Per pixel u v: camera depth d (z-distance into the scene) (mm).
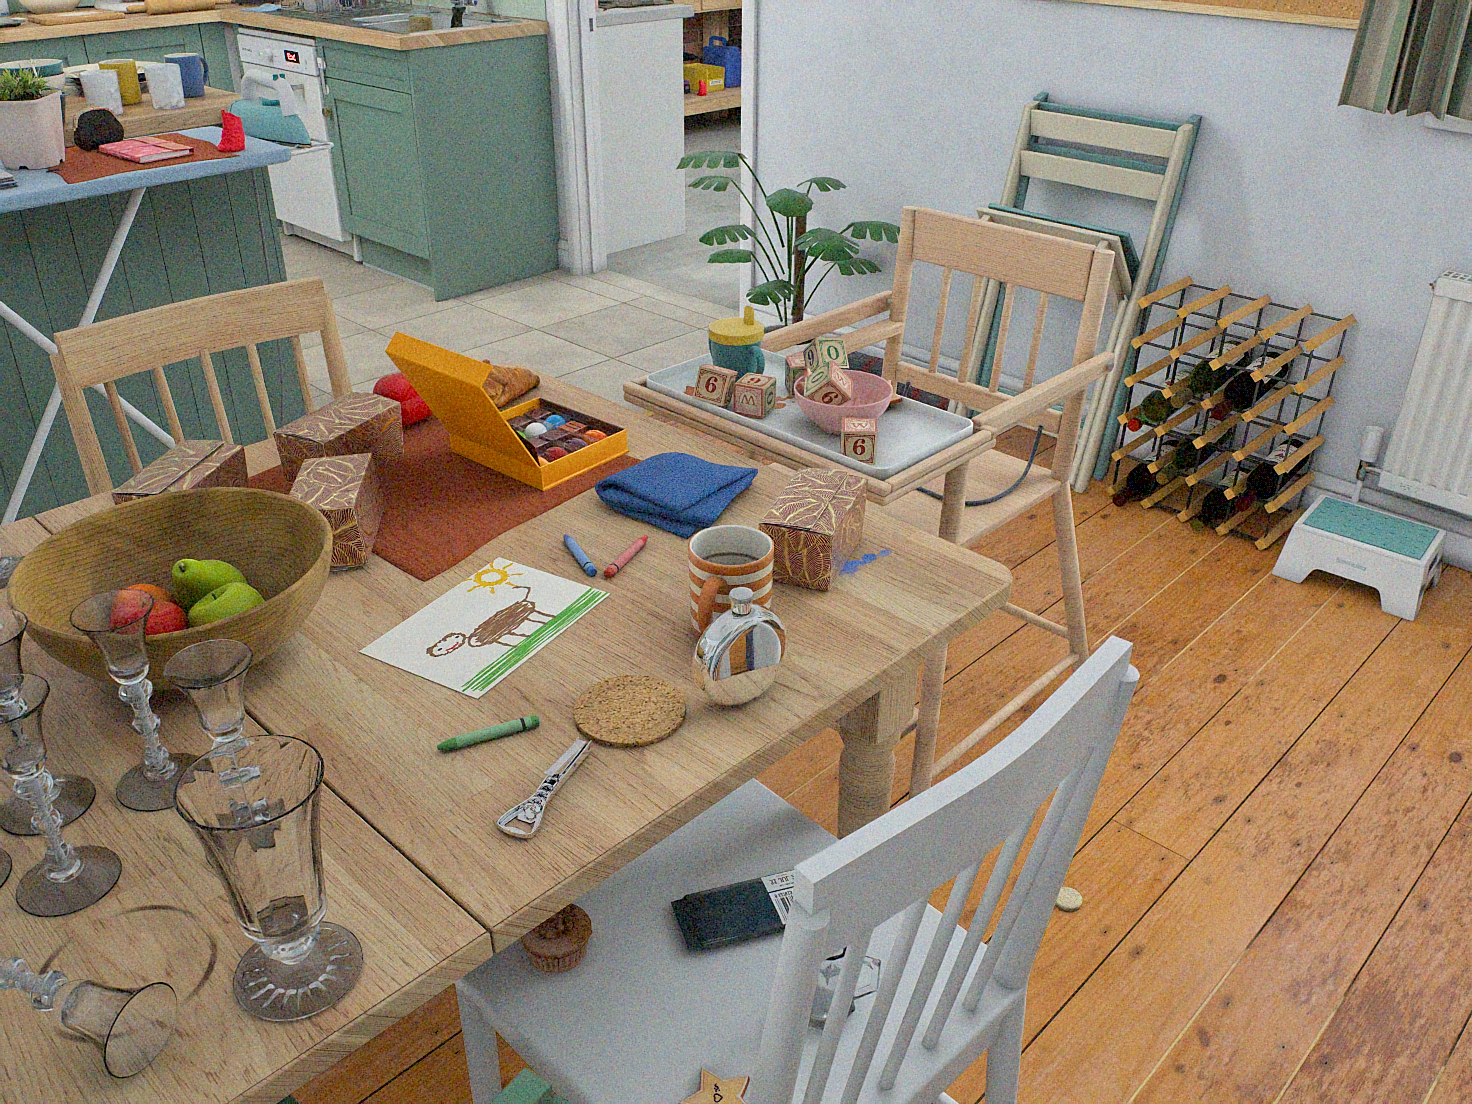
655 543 1348
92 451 1619
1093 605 2645
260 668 1136
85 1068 756
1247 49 2719
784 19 3591
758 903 1263
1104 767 1016
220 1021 790
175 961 832
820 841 1360
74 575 1142
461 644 1171
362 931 859
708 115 7498
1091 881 1929
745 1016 1153
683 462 1470
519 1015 1152
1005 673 2423
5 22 4264
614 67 4642
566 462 1474
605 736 1043
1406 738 2245
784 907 1258
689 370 1779
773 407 1661
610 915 1263
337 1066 1622
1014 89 3157
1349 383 2829
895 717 1350
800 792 2112
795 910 746
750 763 1031
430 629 1194
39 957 833
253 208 2992
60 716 1070
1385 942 1816
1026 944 1146
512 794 986
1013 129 3201
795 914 743
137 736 1047
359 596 1248
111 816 958
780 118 3739
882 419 1639
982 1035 1150
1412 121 2538
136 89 2855
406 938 853
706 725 1067
